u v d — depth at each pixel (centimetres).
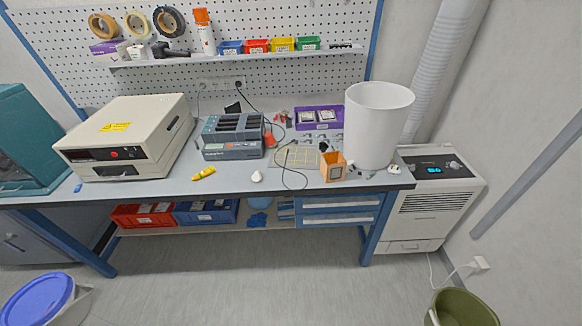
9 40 112.2
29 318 116.6
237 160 104.5
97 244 165.4
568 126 76.4
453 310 125.1
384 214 110.0
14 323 115.2
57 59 115.4
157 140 91.6
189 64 118.6
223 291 143.7
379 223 115.3
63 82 123.3
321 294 139.6
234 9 103.0
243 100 136.7
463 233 131.4
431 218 125.8
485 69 110.9
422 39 116.4
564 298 82.7
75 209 150.3
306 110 133.2
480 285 121.0
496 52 104.6
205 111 141.0
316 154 104.4
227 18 105.2
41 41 109.8
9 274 159.2
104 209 173.0
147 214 146.0
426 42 113.3
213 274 152.1
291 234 172.2
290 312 133.1
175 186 93.5
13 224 120.5
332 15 105.5
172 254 164.6
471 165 122.8
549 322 88.2
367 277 145.8
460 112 128.8
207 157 102.5
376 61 123.3
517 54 95.0
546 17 83.7
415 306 132.3
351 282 144.0
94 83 124.1
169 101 108.9
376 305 133.6
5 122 82.3
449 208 118.9
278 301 137.8
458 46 119.1
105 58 103.9
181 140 111.4
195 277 151.2
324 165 87.7
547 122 85.2
